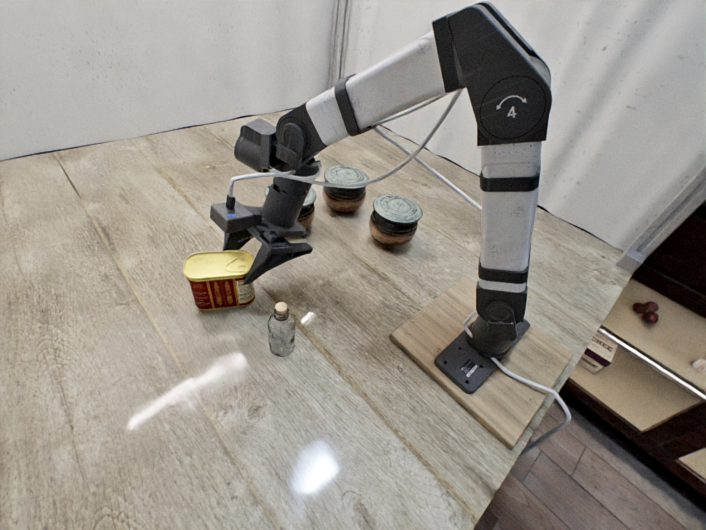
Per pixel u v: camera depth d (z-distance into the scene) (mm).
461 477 417
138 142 926
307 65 1188
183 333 516
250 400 455
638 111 706
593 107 762
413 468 418
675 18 621
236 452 408
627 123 726
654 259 908
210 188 807
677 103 663
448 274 687
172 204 744
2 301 518
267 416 442
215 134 1017
